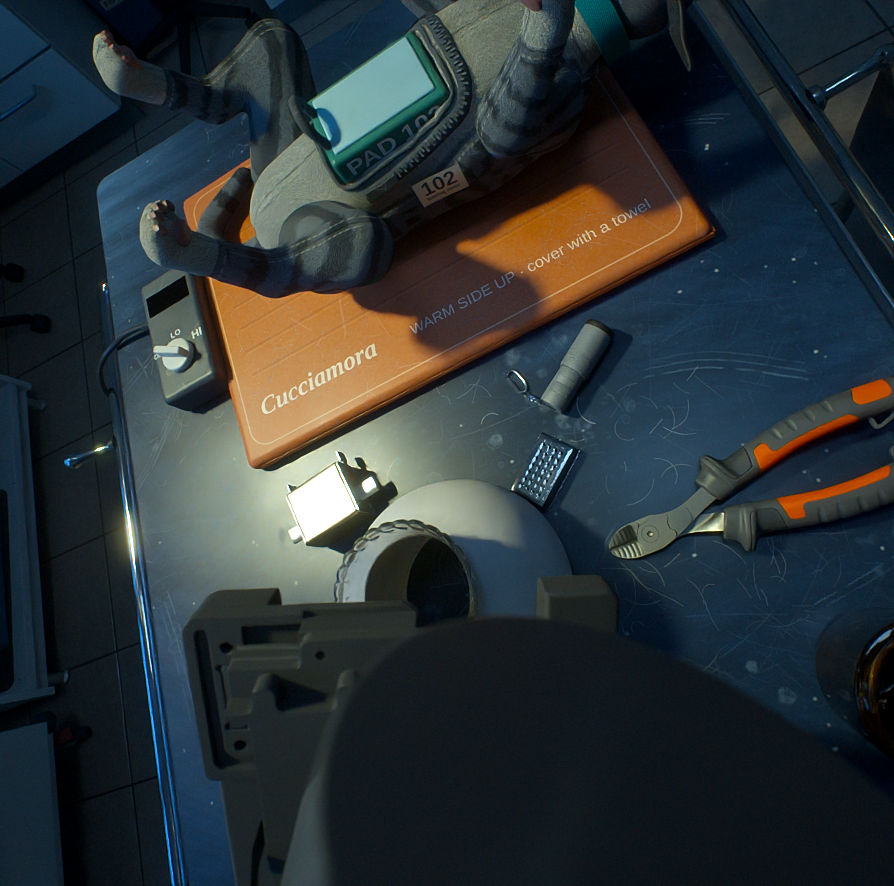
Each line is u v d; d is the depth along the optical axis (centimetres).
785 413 37.6
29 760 122.7
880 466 35.3
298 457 48.9
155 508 52.6
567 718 5.5
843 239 42.9
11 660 137.3
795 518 34.2
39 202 195.1
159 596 50.3
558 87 36.8
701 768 5.4
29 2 153.4
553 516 41.0
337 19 168.5
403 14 56.5
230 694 14.1
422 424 45.8
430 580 42.8
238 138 60.0
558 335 43.9
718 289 40.8
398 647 5.9
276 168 42.9
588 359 40.7
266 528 48.3
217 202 53.2
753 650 35.2
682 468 38.9
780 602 35.4
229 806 17.1
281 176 42.7
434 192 42.1
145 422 55.3
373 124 38.6
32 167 190.4
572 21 31.2
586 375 41.0
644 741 5.5
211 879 43.0
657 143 43.7
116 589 147.7
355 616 15.0
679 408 39.9
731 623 35.9
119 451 61.3
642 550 37.9
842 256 38.7
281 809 14.3
